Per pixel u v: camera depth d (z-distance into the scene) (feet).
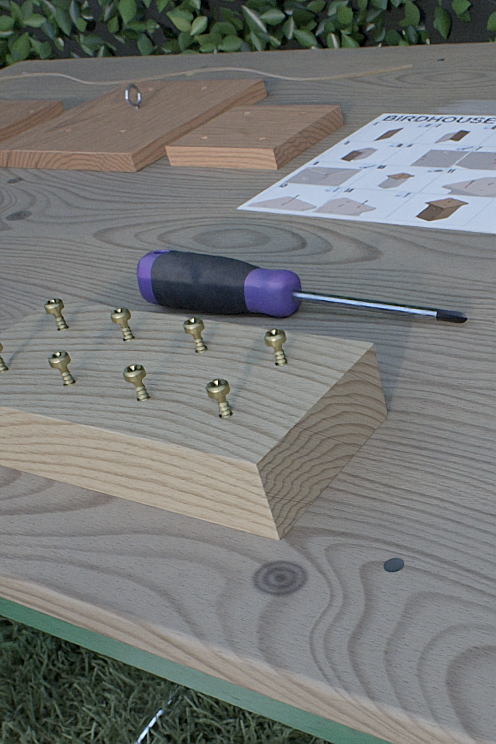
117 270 1.944
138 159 2.457
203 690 1.435
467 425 1.290
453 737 0.891
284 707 1.332
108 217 2.216
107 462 1.241
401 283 1.677
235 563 1.137
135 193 2.326
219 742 3.864
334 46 3.428
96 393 1.275
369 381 1.271
